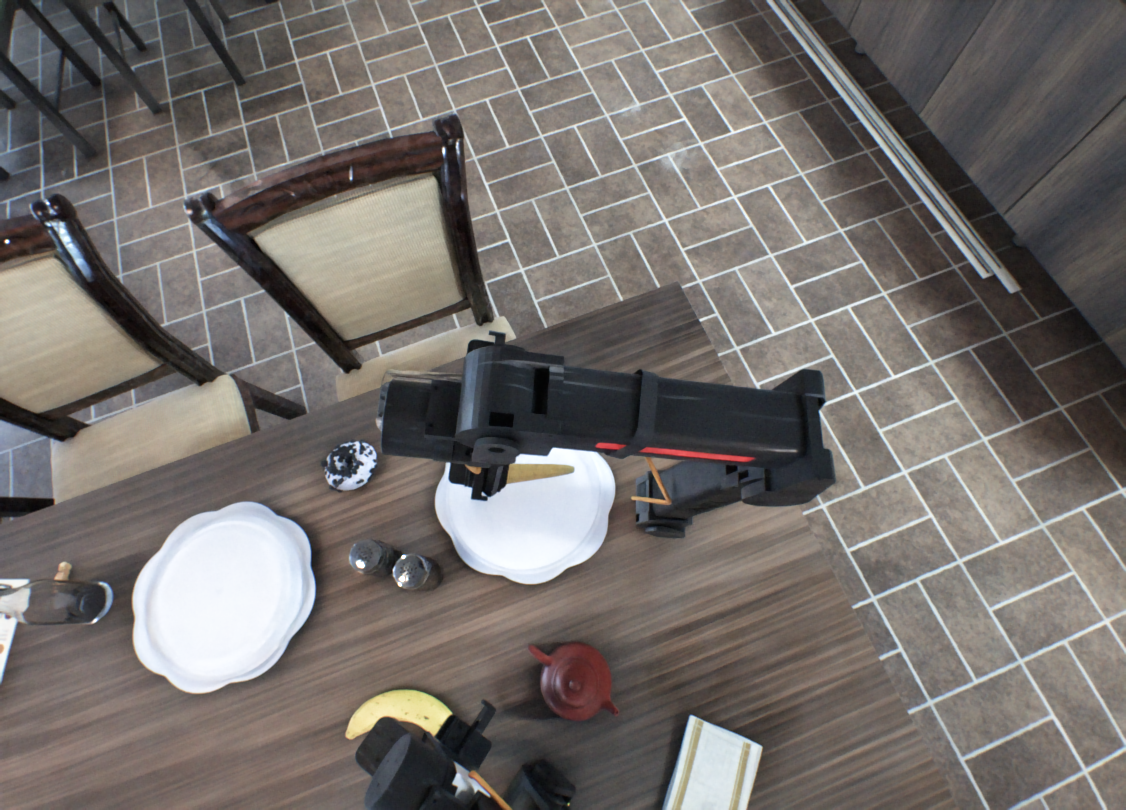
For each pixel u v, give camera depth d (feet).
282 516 2.812
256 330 6.082
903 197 6.298
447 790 1.544
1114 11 4.203
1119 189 4.660
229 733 2.478
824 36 7.242
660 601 2.588
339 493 2.840
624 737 2.401
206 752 2.455
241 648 2.508
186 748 2.464
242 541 2.680
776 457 1.340
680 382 1.330
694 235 6.246
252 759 2.437
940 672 4.618
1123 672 4.545
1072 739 4.401
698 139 6.729
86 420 5.799
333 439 2.944
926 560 4.931
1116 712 4.447
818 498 5.166
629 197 6.471
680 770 2.316
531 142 6.833
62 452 3.998
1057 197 5.170
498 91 7.162
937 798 2.270
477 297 3.925
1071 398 5.386
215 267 6.403
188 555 2.668
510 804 1.983
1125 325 4.995
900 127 6.655
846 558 4.969
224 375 4.209
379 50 7.535
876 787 2.294
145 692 2.553
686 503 1.978
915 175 6.362
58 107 6.663
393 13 7.785
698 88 7.021
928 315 5.768
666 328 3.081
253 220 2.971
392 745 1.754
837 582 2.580
